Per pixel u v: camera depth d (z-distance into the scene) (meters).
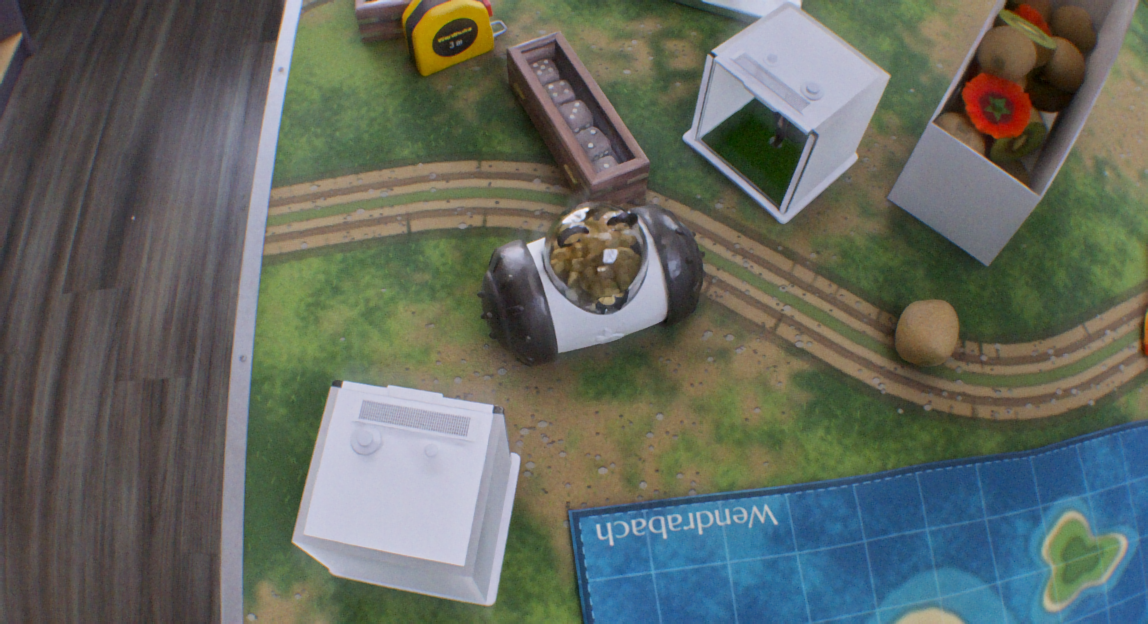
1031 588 0.531
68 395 1.516
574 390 0.590
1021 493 0.560
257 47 1.908
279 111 0.689
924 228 0.656
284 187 0.657
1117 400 0.596
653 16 0.745
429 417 0.470
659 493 0.561
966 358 0.608
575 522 0.547
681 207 0.656
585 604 0.524
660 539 0.544
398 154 0.672
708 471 0.568
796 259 0.639
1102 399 0.596
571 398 0.588
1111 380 0.603
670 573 0.536
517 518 0.551
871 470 0.570
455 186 0.659
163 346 1.569
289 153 0.671
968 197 0.604
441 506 0.450
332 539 0.440
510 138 0.680
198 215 1.699
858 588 0.533
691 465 0.570
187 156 1.766
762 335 0.612
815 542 0.545
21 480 1.432
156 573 1.379
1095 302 0.634
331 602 0.523
